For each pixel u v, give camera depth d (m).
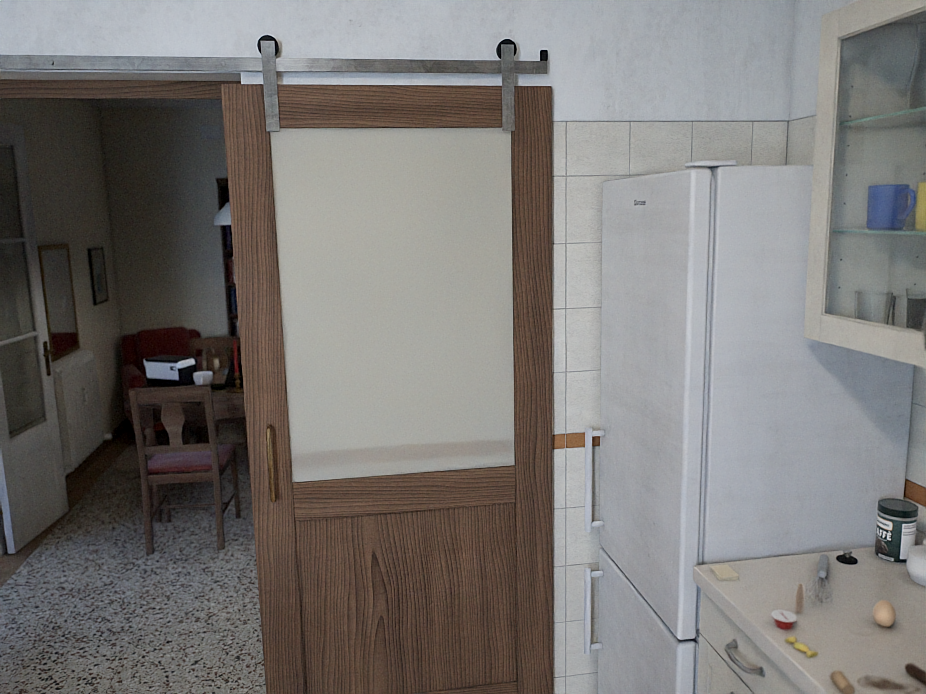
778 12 2.316
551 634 2.493
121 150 6.373
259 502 2.254
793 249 1.787
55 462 4.569
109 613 3.475
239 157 2.083
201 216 6.568
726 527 1.882
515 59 2.206
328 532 2.314
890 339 1.517
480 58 2.189
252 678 2.958
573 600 2.528
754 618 1.609
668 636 1.974
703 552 1.893
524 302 2.289
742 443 1.850
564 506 2.465
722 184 1.730
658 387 1.955
